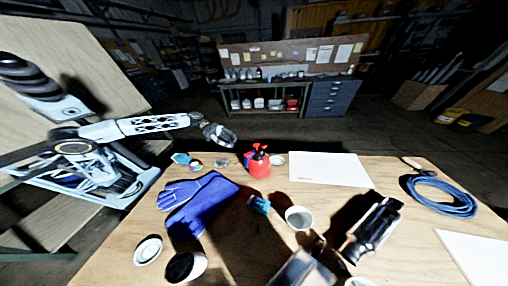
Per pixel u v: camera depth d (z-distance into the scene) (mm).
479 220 552
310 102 2548
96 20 3279
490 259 456
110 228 1292
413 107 2778
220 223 607
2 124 793
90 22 3118
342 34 3978
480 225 538
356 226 505
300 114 2778
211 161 941
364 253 443
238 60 2531
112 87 1323
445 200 626
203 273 476
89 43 1151
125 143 2507
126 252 541
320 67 2499
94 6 3237
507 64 1854
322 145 2096
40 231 1141
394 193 669
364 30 4631
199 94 4862
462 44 4247
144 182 974
